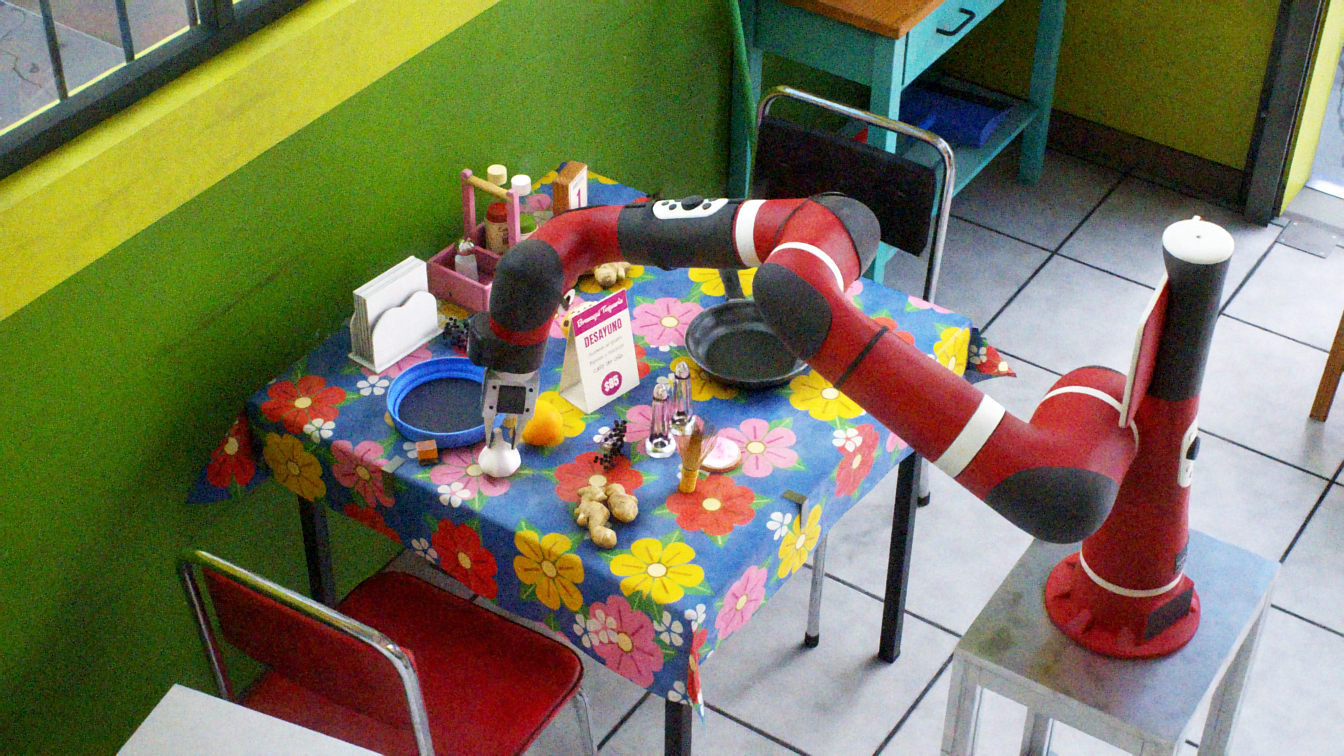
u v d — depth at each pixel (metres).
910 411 2.440
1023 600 2.791
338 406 3.019
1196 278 2.395
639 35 3.791
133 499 3.039
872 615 3.746
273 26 2.992
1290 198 4.815
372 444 2.953
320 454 2.985
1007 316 4.464
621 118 3.847
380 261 3.353
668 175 4.086
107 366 2.883
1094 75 4.870
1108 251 4.662
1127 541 2.641
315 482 3.023
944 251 4.653
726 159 4.277
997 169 4.924
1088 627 2.735
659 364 3.108
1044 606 2.783
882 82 3.937
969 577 3.828
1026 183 4.869
